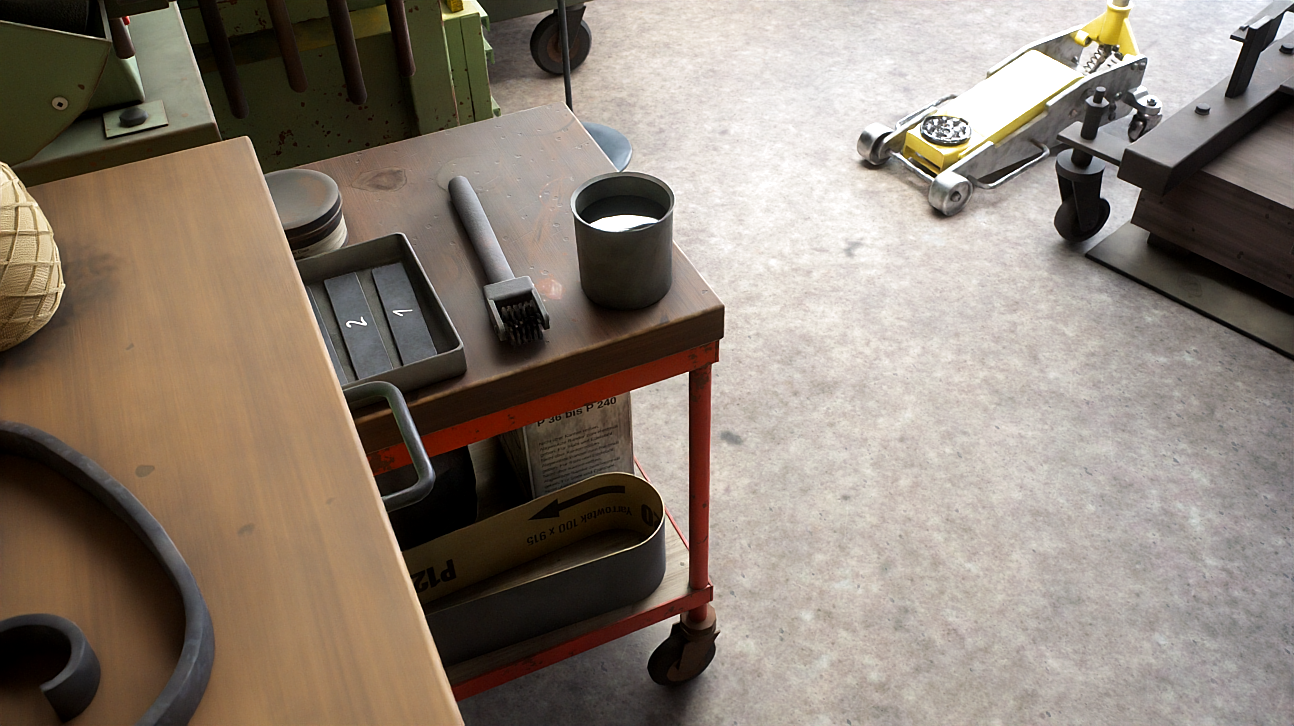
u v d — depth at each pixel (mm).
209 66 1436
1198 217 1916
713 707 1401
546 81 2557
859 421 1752
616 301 1008
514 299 992
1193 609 1485
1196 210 1913
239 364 516
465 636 1218
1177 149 1815
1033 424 1736
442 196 1157
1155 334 1878
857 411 1768
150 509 454
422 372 938
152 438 483
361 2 1397
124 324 539
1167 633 1459
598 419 1298
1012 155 2198
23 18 620
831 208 2166
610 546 1355
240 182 625
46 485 465
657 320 1005
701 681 1428
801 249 2075
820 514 1620
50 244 522
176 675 378
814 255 2061
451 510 1309
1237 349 1845
